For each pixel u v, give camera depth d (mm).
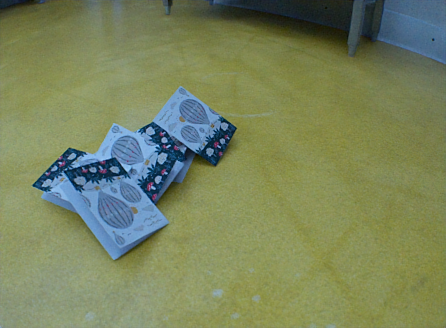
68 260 495
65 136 778
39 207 584
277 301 453
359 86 1064
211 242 538
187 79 1050
